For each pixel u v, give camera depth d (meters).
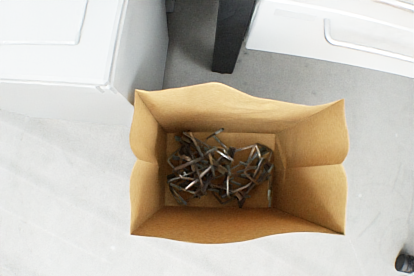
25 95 0.441
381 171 0.823
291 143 0.704
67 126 0.833
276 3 0.446
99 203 0.815
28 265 0.798
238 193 0.772
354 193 0.818
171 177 0.750
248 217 0.619
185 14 0.862
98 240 0.806
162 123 0.674
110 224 0.810
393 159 0.826
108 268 0.799
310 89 0.843
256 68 0.848
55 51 0.269
